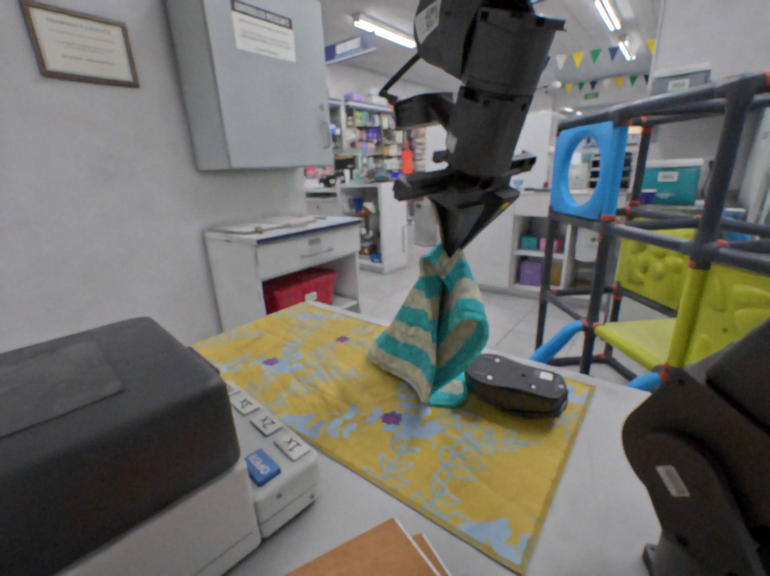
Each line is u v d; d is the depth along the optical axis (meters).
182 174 1.646
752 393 0.153
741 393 0.157
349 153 4.587
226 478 0.219
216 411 0.206
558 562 0.235
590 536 0.251
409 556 0.220
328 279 1.972
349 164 4.374
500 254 3.202
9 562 0.152
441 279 0.384
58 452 0.160
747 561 0.154
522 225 3.237
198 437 0.201
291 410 0.397
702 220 1.025
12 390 0.206
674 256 1.626
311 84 1.756
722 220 1.408
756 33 2.001
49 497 0.158
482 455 0.323
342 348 0.530
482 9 0.239
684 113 1.328
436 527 0.262
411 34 4.976
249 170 1.898
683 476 0.170
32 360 0.240
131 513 0.183
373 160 7.110
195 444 0.201
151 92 1.500
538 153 4.524
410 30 4.830
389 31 4.683
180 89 1.583
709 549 0.166
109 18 1.357
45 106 1.262
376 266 4.186
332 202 4.308
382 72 6.857
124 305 1.550
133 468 0.180
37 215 1.291
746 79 0.896
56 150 1.303
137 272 1.568
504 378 0.371
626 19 4.780
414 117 0.330
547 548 0.244
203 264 1.789
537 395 0.348
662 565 0.206
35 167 1.267
